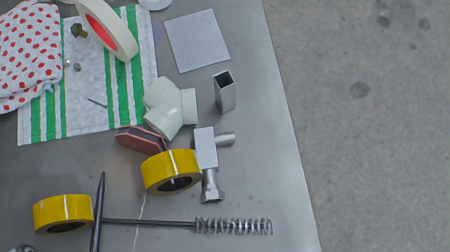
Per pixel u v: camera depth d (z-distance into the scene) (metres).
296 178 0.688
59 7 0.817
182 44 0.773
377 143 1.609
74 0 0.804
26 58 0.735
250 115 0.728
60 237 0.662
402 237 1.483
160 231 0.663
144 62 0.763
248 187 0.685
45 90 0.749
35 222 0.603
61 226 0.651
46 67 0.717
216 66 0.762
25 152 0.713
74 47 0.778
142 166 0.622
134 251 0.653
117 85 0.748
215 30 0.782
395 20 1.801
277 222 0.664
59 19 0.794
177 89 0.695
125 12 0.802
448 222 1.495
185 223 0.651
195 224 0.650
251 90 0.744
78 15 0.809
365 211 1.520
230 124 0.723
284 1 1.842
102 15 0.651
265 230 0.639
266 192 0.681
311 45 1.763
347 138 1.619
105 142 0.716
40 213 0.595
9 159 0.709
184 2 0.812
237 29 0.788
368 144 1.608
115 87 0.747
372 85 1.694
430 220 1.501
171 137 0.685
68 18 0.802
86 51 0.774
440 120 1.635
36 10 0.783
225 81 0.685
